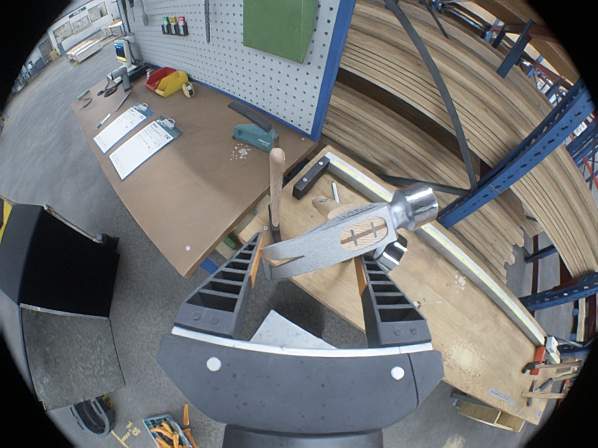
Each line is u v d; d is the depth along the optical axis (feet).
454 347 1.692
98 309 3.164
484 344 1.705
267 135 2.179
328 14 1.224
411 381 0.216
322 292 1.849
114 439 2.077
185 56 2.603
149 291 4.151
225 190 2.169
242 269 0.419
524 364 1.536
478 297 1.964
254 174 2.293
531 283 5.444
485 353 1.653
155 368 3.408
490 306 1.923
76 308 2.480
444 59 2.118
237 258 0.426
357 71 2.578
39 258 1.698
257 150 2.447
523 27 1.702
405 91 2.386
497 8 2.078
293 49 1.491
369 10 2.409
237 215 2.066
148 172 2.159
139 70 3.019
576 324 4.576
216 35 1.972
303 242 0.408
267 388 0.210
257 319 4.289
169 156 2.287
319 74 1.800
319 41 1.494
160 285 4.262
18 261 1.290
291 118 2.530
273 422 0.174
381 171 4.392
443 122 2.332
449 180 4.297
